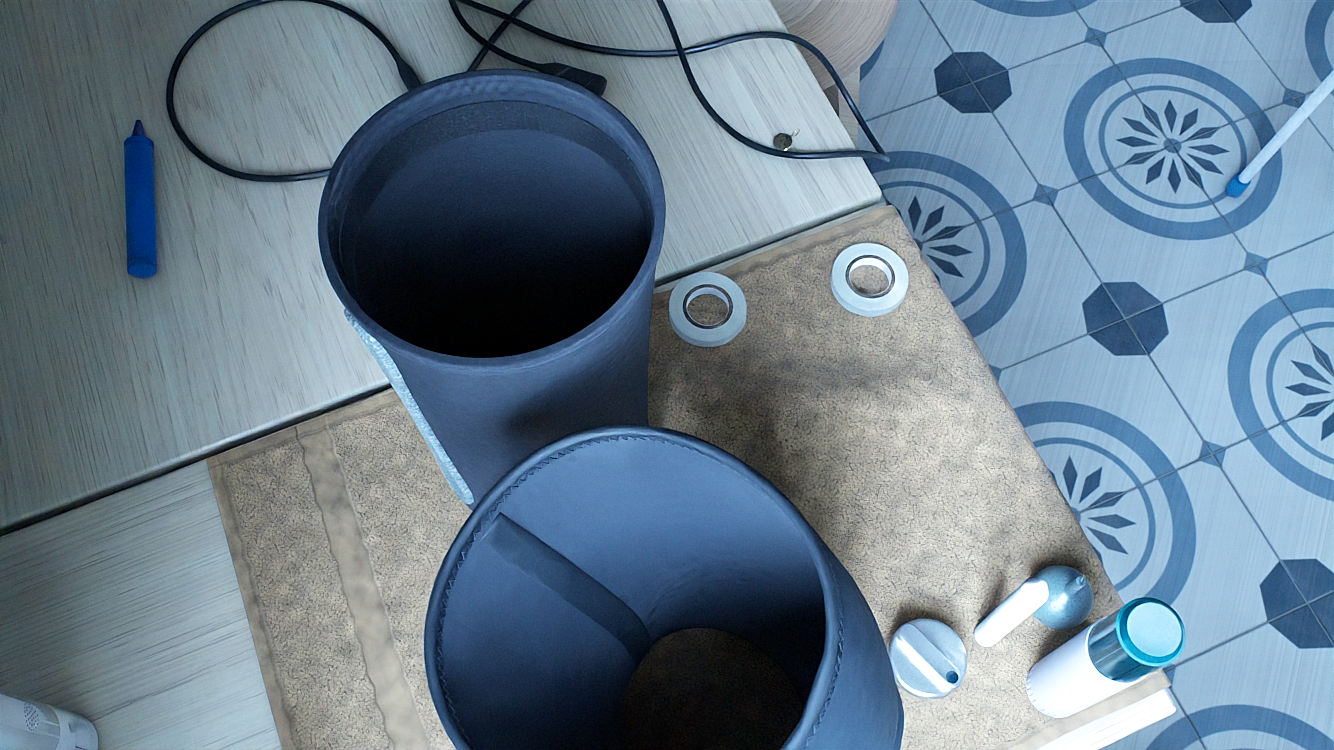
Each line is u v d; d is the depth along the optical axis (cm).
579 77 82.0
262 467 71.7
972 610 68.5
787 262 77.2
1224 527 148.4
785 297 76.3
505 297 67.5
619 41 84.7
